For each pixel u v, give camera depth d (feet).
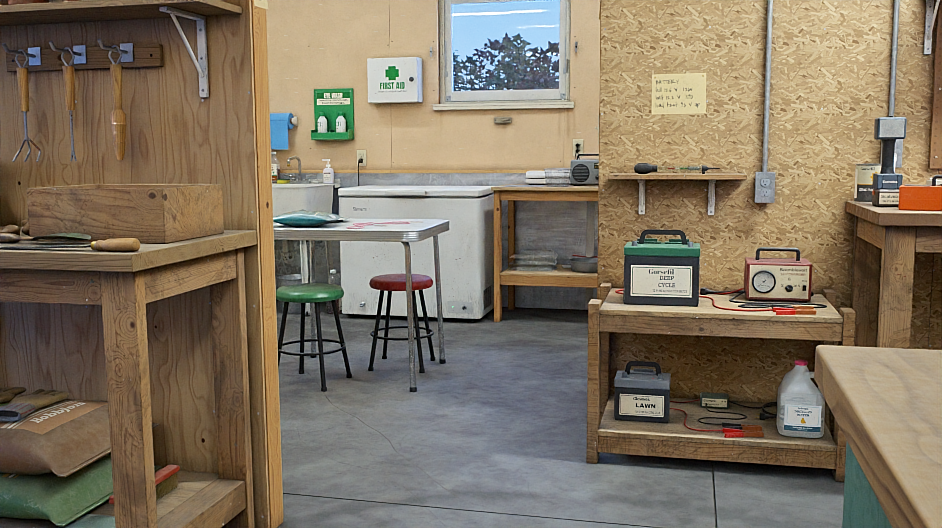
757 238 11.239
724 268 11.380
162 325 8.549
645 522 8.768
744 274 11.049
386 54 20.705
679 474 10.050
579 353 16.021
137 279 6.592
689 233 11.430
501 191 18.618
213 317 8.185
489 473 10.128
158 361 8.609
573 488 9.662
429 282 14.839
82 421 7.773
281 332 13.848
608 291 11.470
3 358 9.038
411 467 10.335
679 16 11.131
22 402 7.727
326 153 21.358
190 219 7.366
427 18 20.371
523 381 14.122
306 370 14.918
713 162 11.252
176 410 8.629
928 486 1.736
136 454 6.743
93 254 6.426
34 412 7.745
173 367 8.577
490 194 19.714
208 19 8.044
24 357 8.975
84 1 7.508
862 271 10.807
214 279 7.699
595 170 18.568
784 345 11.322
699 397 11.658
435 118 20.617
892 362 2.737
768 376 11.416
